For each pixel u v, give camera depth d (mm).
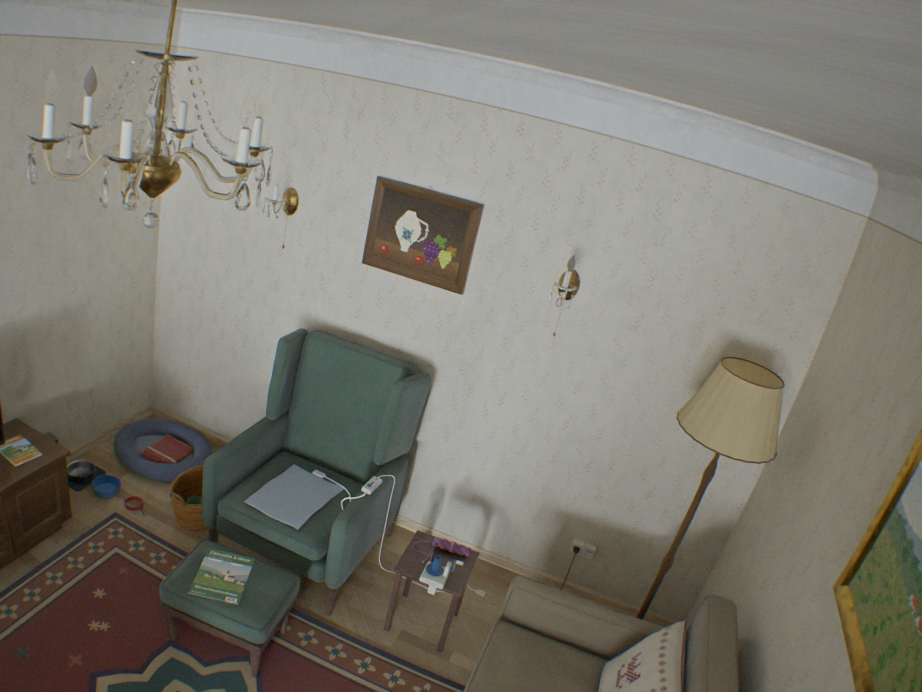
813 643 1668
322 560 2852
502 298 3088
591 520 3297
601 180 2769
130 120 1126
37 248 2836
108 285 3399
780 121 1797
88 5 2568
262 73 3131
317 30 2931
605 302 2930
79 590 2663
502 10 1049
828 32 519
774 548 2346
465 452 3418
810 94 982
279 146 3226
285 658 2661
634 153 2687
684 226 2712
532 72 2687
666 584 3269
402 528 3686
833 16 458
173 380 3977
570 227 2878
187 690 2373
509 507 3435
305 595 3043
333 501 3074
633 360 2969
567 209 2858
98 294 3345
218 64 3195
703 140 2575
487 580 3434
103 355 3528
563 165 2803
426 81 2881
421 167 3018
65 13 2483
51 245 2916
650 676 2078
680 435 3002
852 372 2146
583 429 3157
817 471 2182
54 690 2162
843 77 716
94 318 3370
